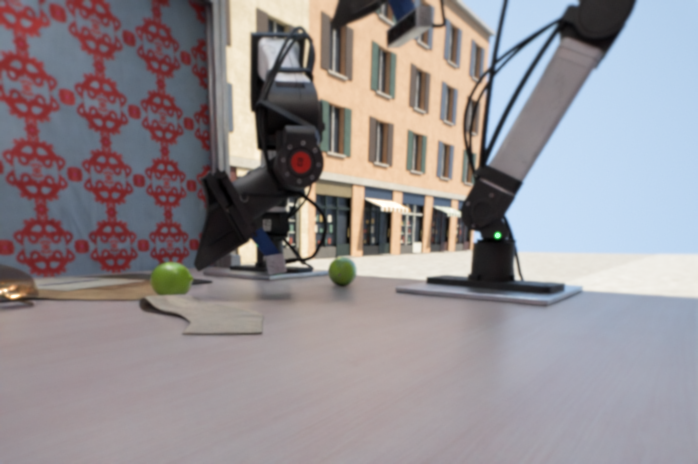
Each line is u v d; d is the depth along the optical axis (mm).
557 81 606
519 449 182
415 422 210
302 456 177
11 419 213
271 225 974
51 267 984
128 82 1052
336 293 692
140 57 1065
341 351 341
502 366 300
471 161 689
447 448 184
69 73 957
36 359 318
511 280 695
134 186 1098
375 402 235
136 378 276
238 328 415
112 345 360
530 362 309
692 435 195
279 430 201
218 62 1180
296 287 775
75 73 966
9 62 878
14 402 235
